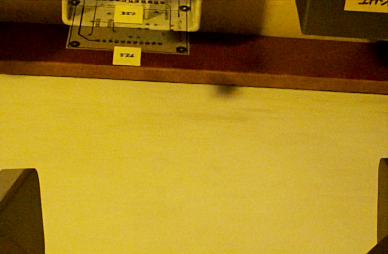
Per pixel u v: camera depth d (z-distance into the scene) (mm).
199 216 508
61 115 570
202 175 536
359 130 582
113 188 521
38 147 544
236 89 607
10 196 155
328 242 500
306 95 608
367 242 502
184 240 493
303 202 524
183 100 592
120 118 572
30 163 532
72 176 526
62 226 493
